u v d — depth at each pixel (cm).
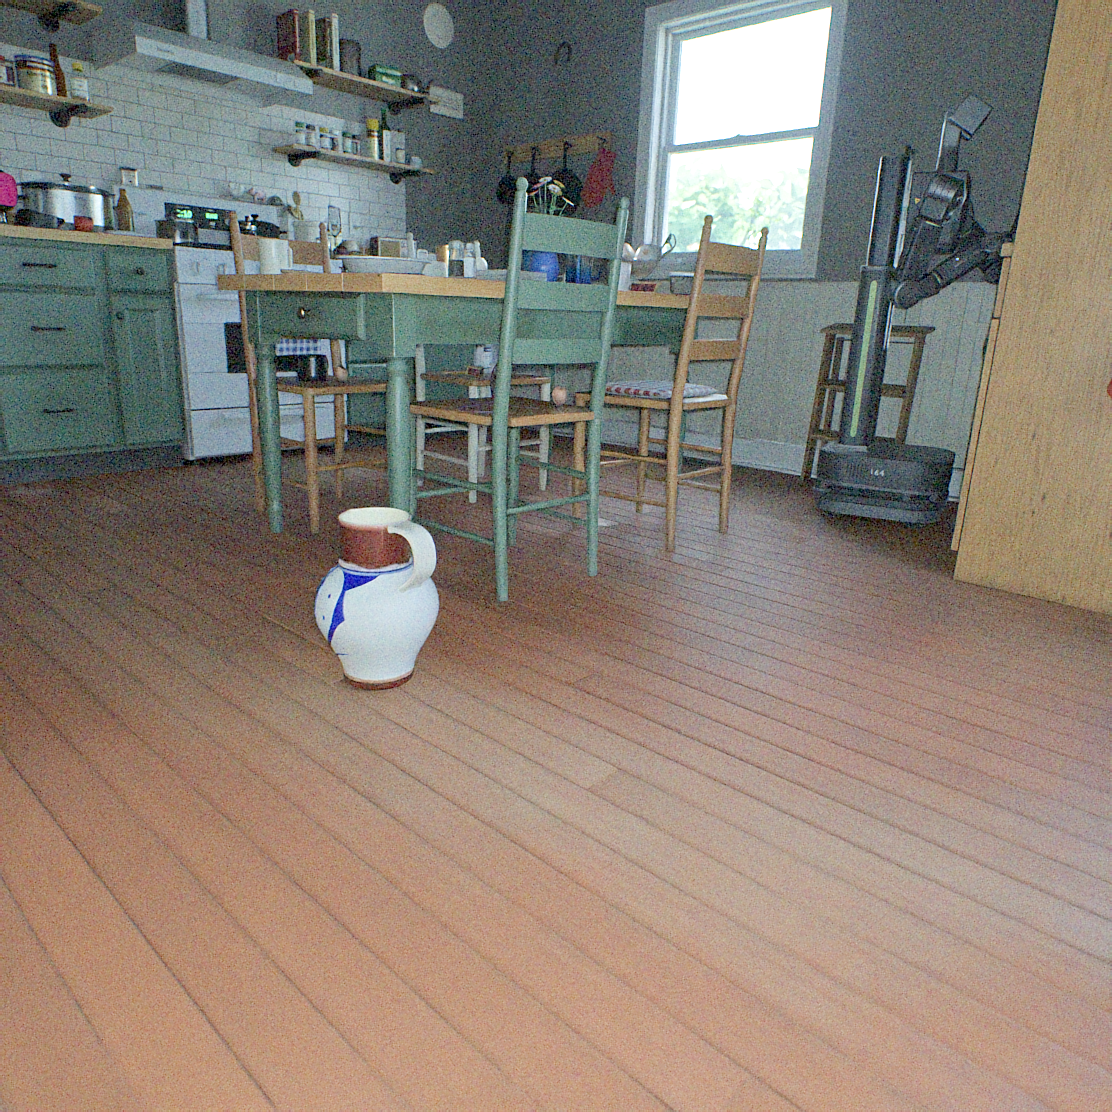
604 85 418.6
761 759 132.3
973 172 312.0
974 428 219.8
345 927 93.5
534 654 169.9
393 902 97.5
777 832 113.6
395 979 86.3
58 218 298.0
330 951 89.8
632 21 400.8
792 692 156.7
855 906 99.7
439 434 450.0
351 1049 78.0
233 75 341.0
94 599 191.7
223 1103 72.3
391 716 141.9
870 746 137.7
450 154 480.9
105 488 303.9
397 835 109.9
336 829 110.7
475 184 494.4
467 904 97.6
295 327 217.3
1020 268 205.6
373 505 292.7
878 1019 83.5
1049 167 197.6
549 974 87.7
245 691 149.0
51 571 210.1
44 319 295.2
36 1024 79.4
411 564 149.8
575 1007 83.6
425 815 114.5
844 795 123.0
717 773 127.8
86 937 90.5
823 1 348.1
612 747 134.4
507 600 201.2
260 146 399.3
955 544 228.6
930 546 265.2
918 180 263.2
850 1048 80.0
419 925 94.0
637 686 156.8
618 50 409.2
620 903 98.7
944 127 265.8
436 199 480.6
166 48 320.3
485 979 86.7
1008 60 297.8
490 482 236.5
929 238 257.7
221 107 382.3
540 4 437.0
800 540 266.7
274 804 115.7
